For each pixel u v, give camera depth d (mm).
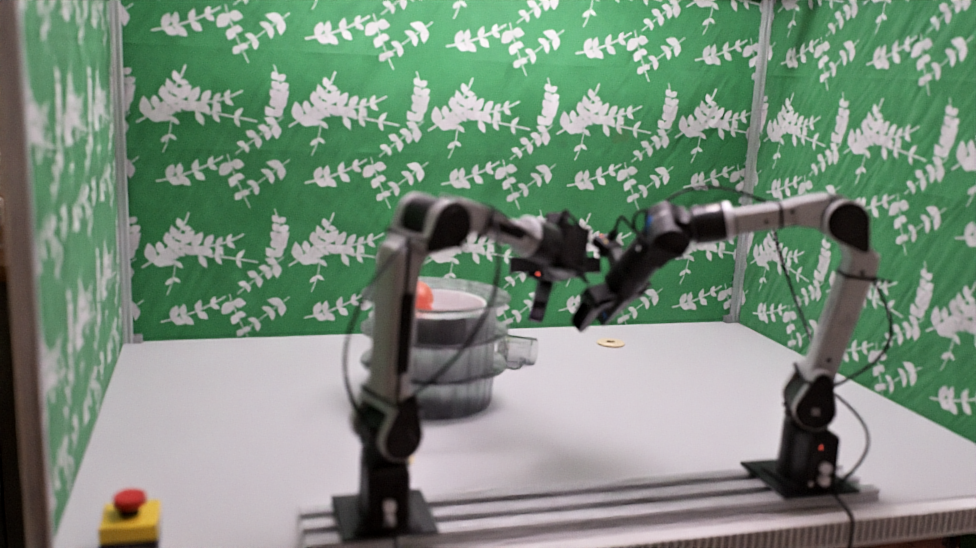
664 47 2208
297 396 1730
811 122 2104
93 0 1618
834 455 1367
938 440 1663
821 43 2065
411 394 1142
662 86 2228
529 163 2178
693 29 2218
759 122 2301
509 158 2161
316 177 2047
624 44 2178
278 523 1250
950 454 1600
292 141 2015
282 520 1259
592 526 1273
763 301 2304
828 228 1294
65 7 1330
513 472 1445
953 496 1434
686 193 2310
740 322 2409
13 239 978
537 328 2272
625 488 1384
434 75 2070
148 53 1896
